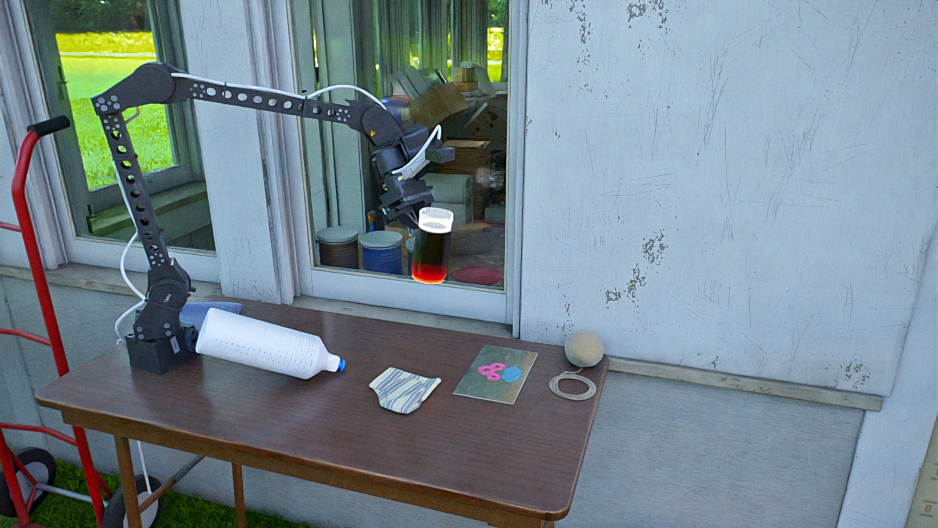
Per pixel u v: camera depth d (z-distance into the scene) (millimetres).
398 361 1337
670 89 1199
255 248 1620
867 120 1118
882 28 1068
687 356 1363
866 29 1075
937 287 1185
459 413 1163
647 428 1470
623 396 1461
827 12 1084
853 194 1164
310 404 1191
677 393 1418
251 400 1204
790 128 1159
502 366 1314
